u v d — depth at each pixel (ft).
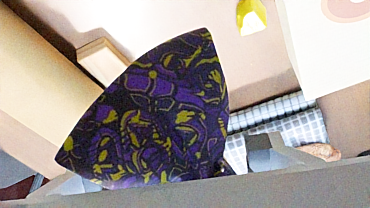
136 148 0.642
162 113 0.658
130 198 0.562
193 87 0.656
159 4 1.919
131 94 0.639
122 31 1.992
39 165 2.640
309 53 1.958
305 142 2.543
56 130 1.915
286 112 2.518
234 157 2.528
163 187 0.576
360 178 0.535
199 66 0.657
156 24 2.002
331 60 2.026
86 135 0.629
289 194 0.529
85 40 1.986
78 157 0.632
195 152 0.677
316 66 2.037
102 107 0.631
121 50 2.078
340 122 2.958
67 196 0.585
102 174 0.644
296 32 1.841
